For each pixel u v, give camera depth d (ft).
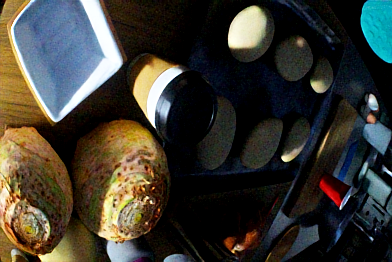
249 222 1.868
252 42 1.165
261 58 1.473
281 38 1.459
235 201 1.956
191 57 1.185
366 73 2.814
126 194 0.858
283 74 1.466
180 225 1.426
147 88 0.864
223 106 1.301
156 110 0.810
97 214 0.849
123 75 1.040
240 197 1.976
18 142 0.658
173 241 1.430
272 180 2.049
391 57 0.237
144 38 1.028
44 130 0.908
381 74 8.206
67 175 0.824
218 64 1.302
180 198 1.562
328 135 2.456
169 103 0.790
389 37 0.220
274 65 1.569
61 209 0.744
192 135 0.891
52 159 0.754
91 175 0.828
